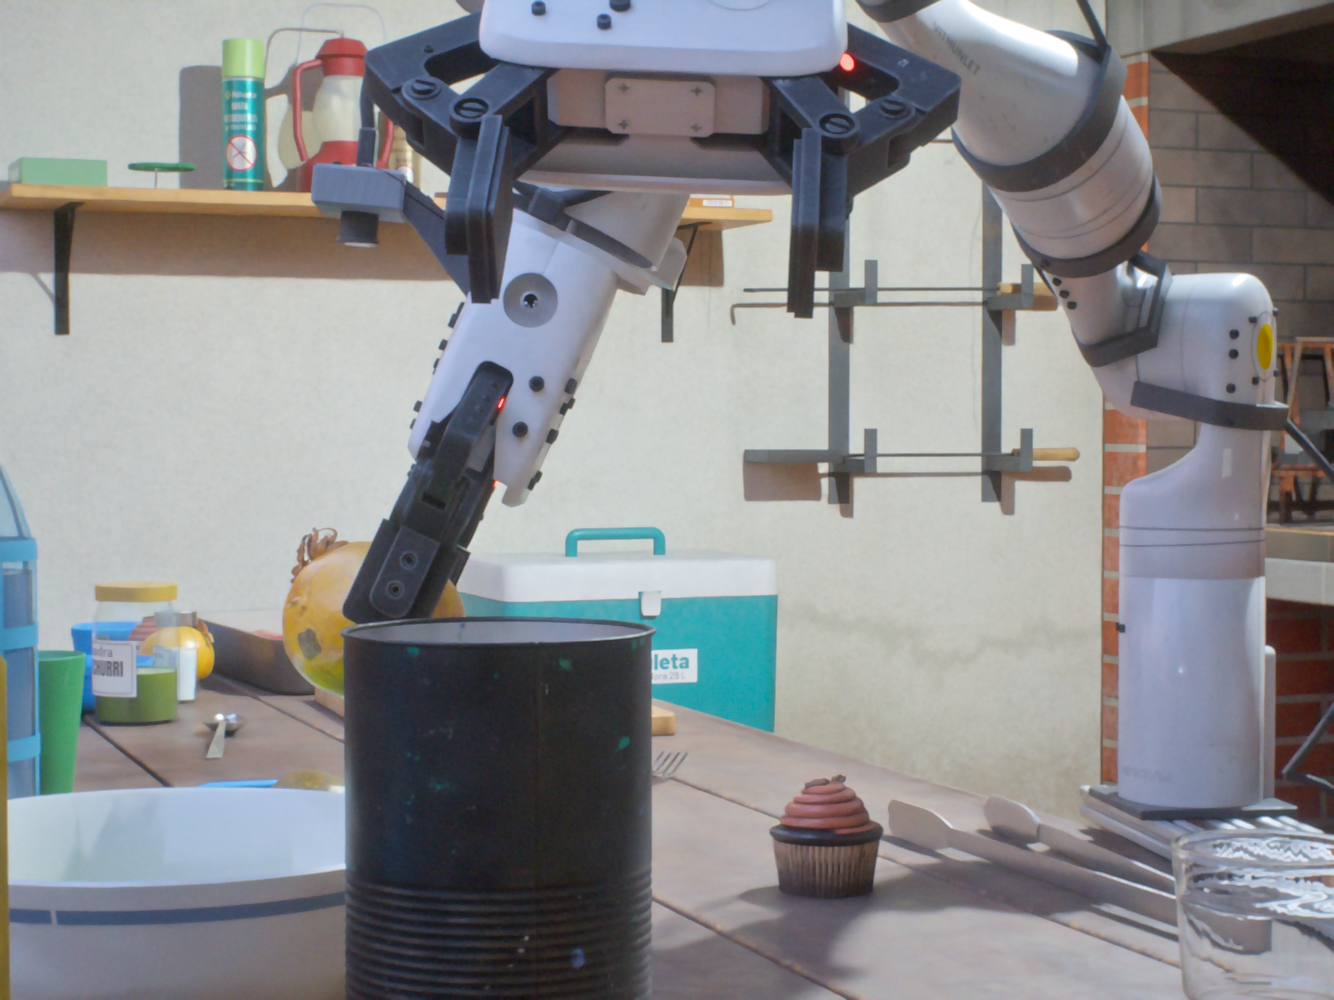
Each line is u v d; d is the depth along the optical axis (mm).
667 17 667
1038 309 4431
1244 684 1553
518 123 675
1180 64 4354
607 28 664
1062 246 1441
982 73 1346
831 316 4277
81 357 3818
